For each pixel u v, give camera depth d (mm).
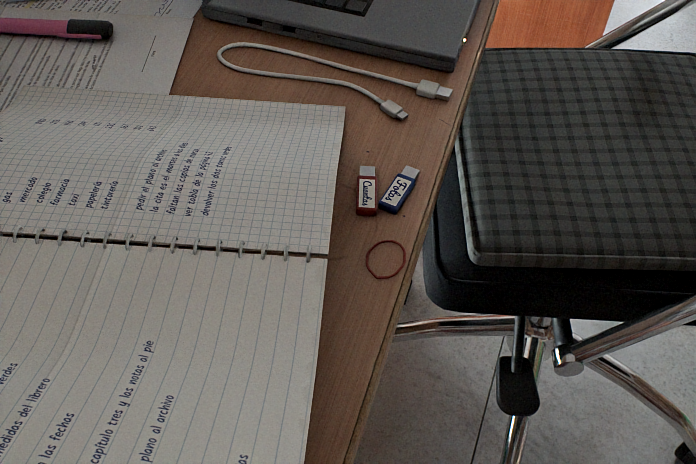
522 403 849
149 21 727
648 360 1369
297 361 417
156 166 529
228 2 722
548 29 1800
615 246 809
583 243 809
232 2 722
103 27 692
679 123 936
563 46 1818
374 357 490
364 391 473
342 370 482
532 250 804
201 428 366
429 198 589
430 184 597
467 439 1253
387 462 1221
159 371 404
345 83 671
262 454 352
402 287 528
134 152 545
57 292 446
